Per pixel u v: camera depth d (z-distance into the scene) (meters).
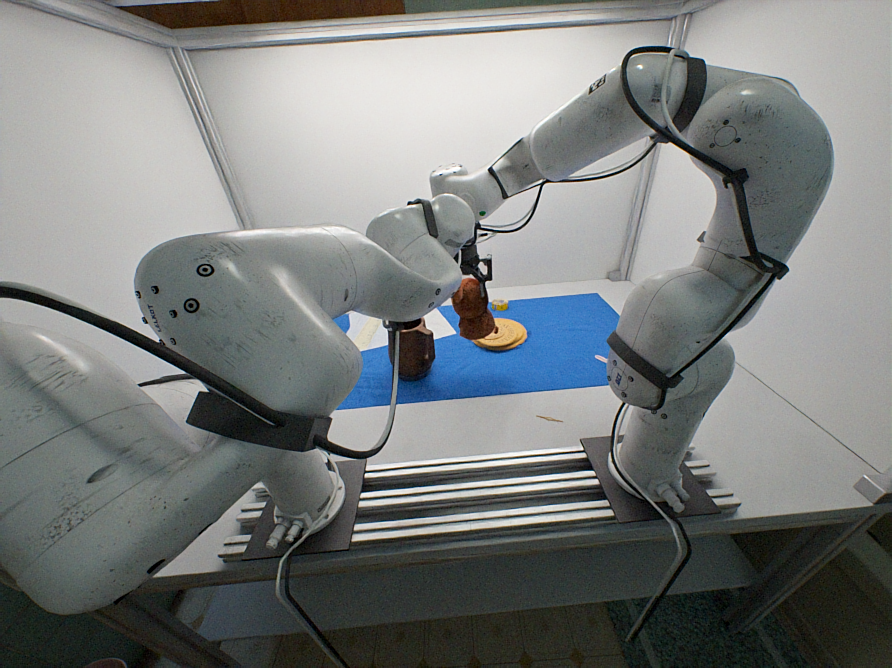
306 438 0.180
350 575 0.973
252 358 0.179
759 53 0.800
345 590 0.941
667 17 1.010
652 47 0.375
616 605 1.051
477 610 0.884
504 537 0.579
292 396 0.182
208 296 0.179
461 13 0.955
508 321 1.172
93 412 0.171
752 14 0.808
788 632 0.981
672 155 1.124
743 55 0.841
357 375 0.227
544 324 1.179
